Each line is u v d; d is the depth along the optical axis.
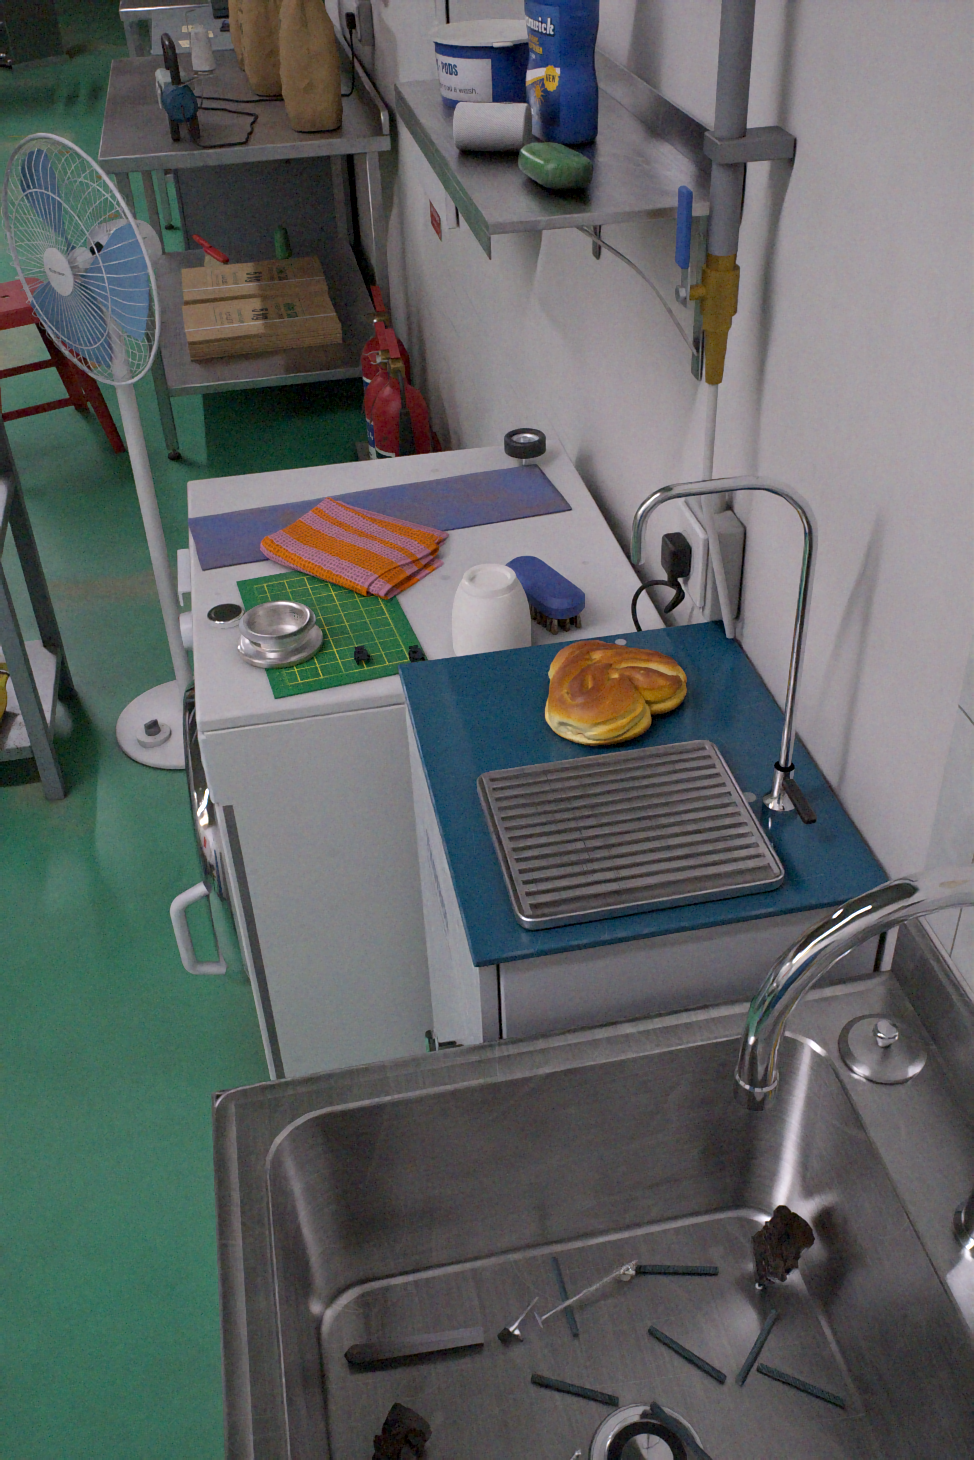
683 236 1.160
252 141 3.541
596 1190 1.161
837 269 1.082
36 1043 2.219
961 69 0.862
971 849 0.993
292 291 4.326
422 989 1.796
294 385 4.407
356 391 4.352
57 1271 1.888
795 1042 1.091
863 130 1.004
